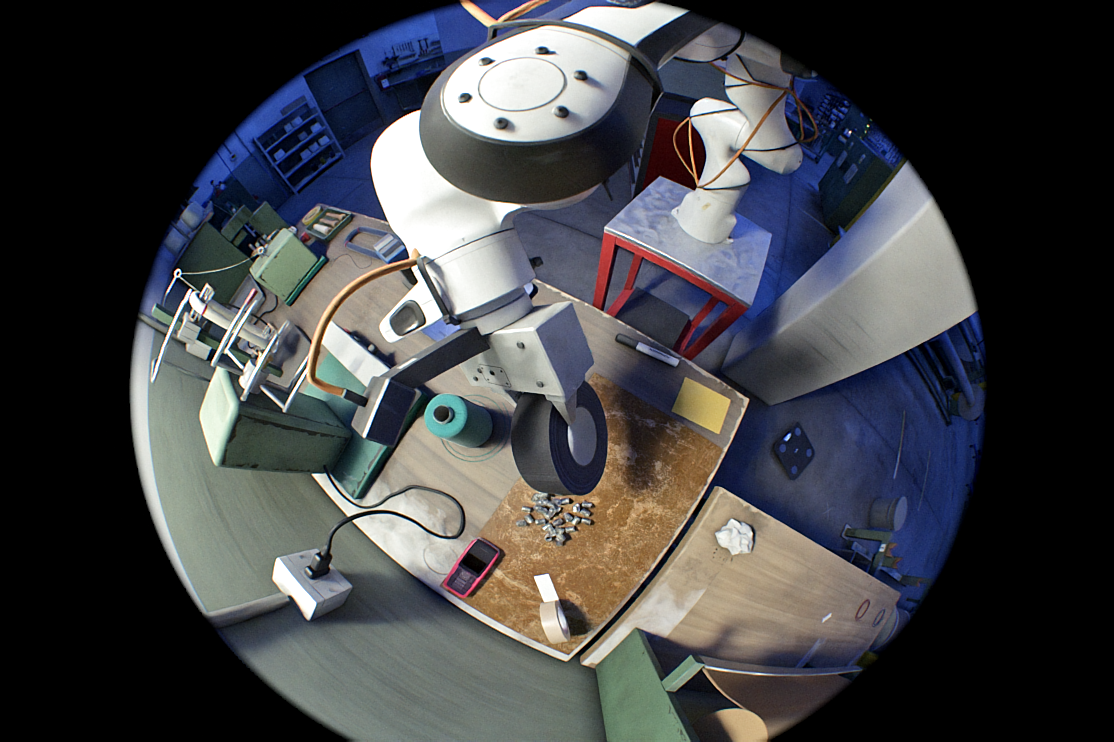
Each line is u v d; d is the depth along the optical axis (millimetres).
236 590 115
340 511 473
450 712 159
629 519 469
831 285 607
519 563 450
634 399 526
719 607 423
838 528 1153
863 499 1183
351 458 476
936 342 1346
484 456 507
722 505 488
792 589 414
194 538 105
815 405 1387
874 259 391
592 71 52
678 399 526
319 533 359
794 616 387
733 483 1295
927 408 1310
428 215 154
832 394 1402
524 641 403
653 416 517
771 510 1238
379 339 577
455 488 491
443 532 468
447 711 159
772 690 168
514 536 464
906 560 906
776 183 2072
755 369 1220
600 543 458
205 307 237
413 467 502
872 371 1438
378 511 317
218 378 221
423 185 139
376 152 123
